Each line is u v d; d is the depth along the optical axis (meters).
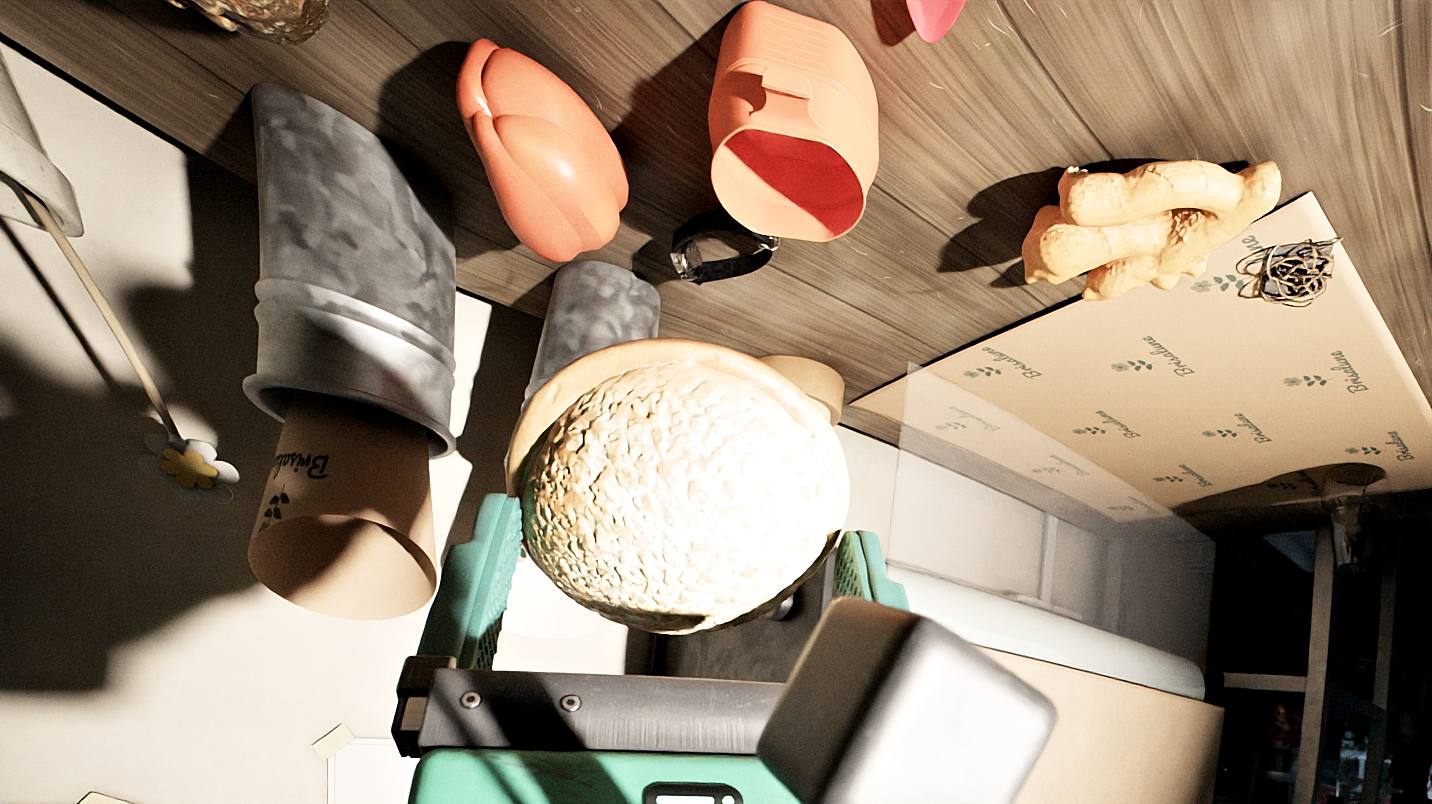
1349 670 2.718
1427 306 0.418
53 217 0.342
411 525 0.415
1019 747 0.079
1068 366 0.593
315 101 0.355
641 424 0.164
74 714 0.422
